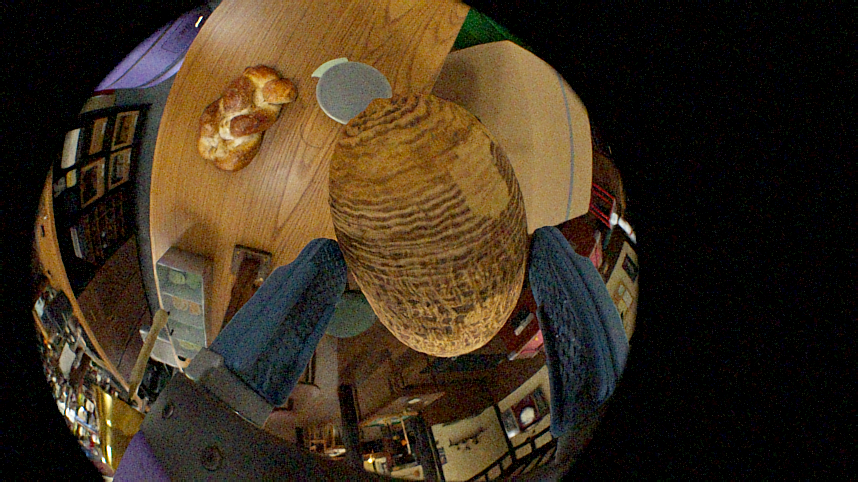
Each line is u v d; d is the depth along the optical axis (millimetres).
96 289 845
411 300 74
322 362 2738
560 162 469
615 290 1264
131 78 138
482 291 62
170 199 375
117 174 904
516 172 640
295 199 426
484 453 2559
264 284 79
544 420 2191
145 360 217
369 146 53
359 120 57
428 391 2332
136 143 852
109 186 785
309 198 429
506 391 3615
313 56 242
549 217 656
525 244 59
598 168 725
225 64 220
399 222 56
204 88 244
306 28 193
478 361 3620
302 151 367
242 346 55
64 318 464
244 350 54
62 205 425
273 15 154
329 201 84
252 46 205
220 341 58
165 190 359
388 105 52
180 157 324
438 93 871
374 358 2815
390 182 53
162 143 291
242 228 449
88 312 741
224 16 121
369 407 4164
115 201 961
